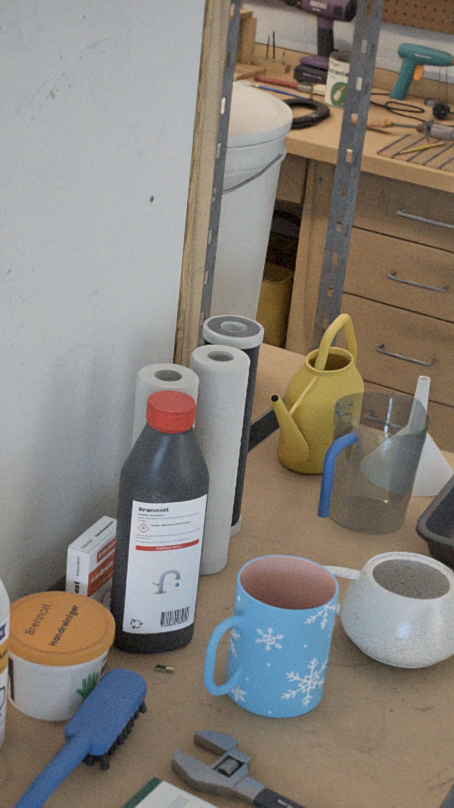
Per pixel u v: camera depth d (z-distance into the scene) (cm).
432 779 129.8
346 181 200.0
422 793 128.0
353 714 137.2
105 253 141.4
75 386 143.7
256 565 137.8
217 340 153.3
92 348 144.6
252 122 183.3
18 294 129.6
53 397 140.5
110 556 142.4
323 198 328.6
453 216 314.1
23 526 142.5
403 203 318.6
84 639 130.6
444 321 323.8
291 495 174.3
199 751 130.2
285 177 330.2
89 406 147.5
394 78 368.6
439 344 326.3
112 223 141.0
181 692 137.6
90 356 144.7
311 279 337.3
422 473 177.9
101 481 154.8
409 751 133.0
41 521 145.5
